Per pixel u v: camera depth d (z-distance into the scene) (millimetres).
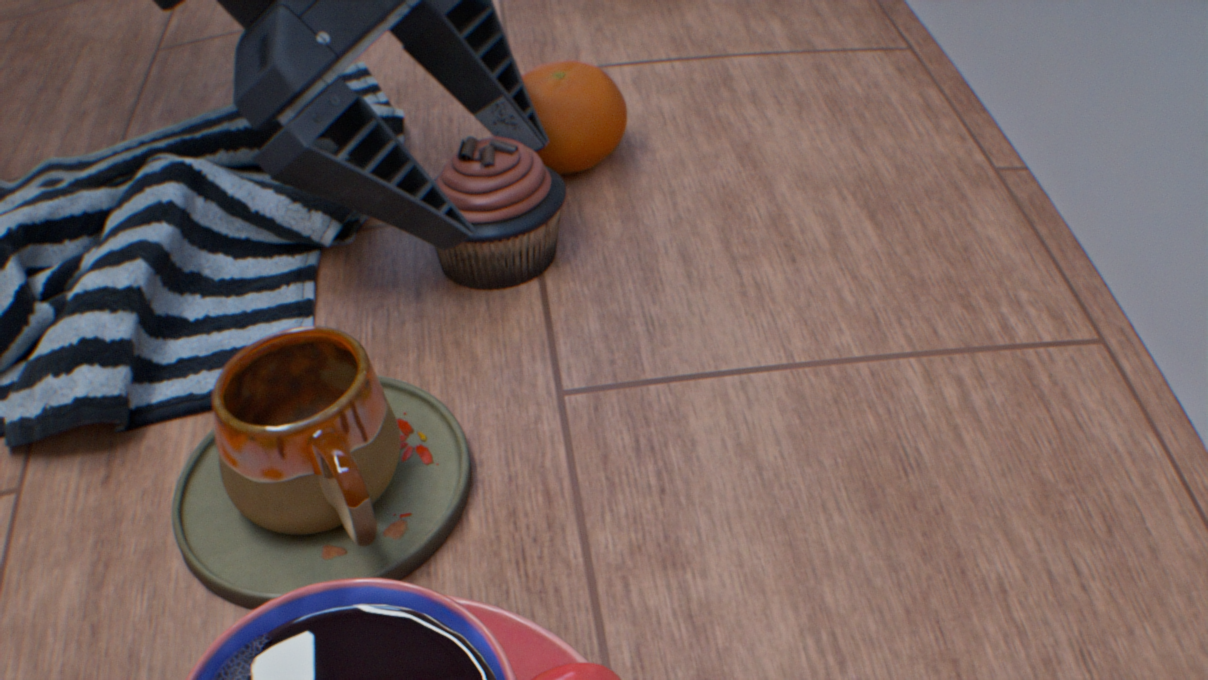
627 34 719
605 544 476
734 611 459
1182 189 487
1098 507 494
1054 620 460
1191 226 488
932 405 524
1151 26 474
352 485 416
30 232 525
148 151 578
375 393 449
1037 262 587
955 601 464
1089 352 549
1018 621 460
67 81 721
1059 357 546
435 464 492
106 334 489
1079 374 540
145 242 510
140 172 536
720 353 539
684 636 453
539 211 541
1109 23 509
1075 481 501
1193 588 471
